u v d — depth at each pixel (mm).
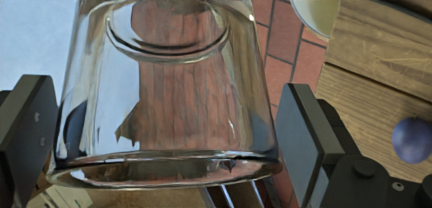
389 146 401
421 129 340
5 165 88
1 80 1817
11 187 92
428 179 90
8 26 1725
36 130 105
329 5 1156
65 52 2030
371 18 339
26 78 110
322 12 1134
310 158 101
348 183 86
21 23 1767
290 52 1510
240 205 2036
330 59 386
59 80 2082
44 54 1936
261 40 1565
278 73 1605
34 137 103
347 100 401
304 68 1511
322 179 97
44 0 1805
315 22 1106
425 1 306
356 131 416
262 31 1537
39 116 105
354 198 82
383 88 369
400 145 350
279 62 1570
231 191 2015
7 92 110
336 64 385
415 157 350
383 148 407
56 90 2096
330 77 398
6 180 90
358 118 405
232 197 2041
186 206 1764
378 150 412
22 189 96
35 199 3303
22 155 95
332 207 80
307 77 1526
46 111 113
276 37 1512
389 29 335
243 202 2002
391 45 341
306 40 1437
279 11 1440
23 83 108
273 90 1674
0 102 106
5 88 1852
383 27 337
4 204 89
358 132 415
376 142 408
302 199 106
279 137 130
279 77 1613
